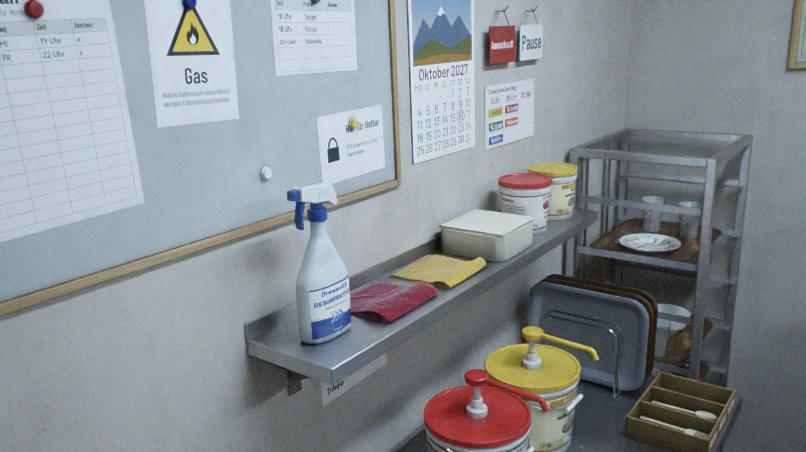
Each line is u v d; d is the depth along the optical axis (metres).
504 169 1.862
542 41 1.938
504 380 1.576
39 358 0.904
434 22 1.502
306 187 1.097
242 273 1.165
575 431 1.709
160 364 1.058
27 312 0.883
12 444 0.891
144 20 0.951
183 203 1.044
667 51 2.419
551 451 1.602
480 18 1.659
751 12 2.235
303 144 1.231
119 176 0.953
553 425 1.576
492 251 1.525
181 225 1.046
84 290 0.942
